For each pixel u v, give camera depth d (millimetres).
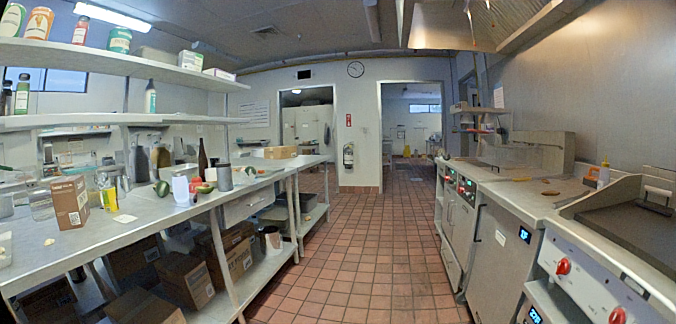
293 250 1788
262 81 4614
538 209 585
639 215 254
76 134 1620
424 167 7400
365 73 4187
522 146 1384
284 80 4513
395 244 2257
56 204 275
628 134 502
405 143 10497
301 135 8954
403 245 2219
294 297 1422
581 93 886
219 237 944
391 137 10596
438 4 1923
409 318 1165
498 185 971
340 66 4264
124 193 754
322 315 1241
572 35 836
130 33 690
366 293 1478
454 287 1281
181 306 873
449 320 1078
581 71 843
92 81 1827
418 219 2914
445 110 3966
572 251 343
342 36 3411
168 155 1402
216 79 1407
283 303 1342
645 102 347
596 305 193
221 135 4963
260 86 4634
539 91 1412
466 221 1232
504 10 1365
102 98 2096
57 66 344
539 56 1312
